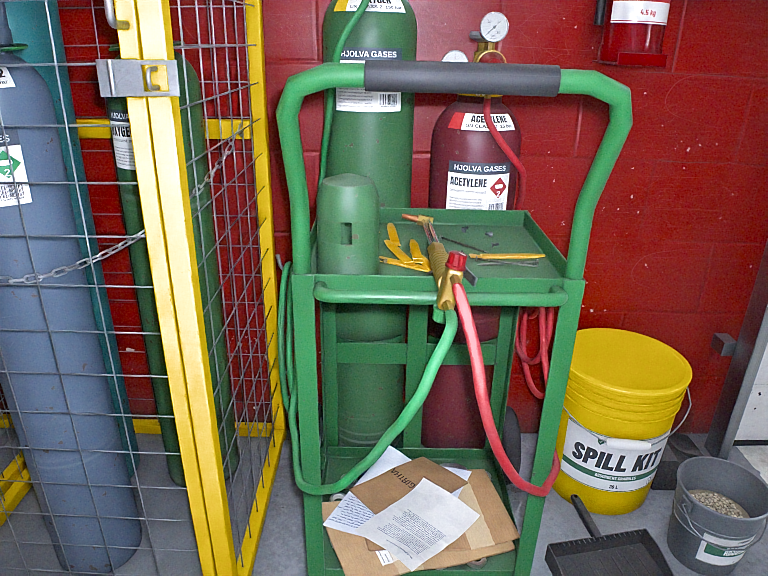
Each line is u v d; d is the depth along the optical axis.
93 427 1.037
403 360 1.216
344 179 0.776
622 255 1.422
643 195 1.359
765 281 1.348
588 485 1.335
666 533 1.302
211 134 1.224
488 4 1.191
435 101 1.273
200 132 1.110
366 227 0.786
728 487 1.258
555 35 1.215
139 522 1.229
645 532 1.256
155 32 0.650
